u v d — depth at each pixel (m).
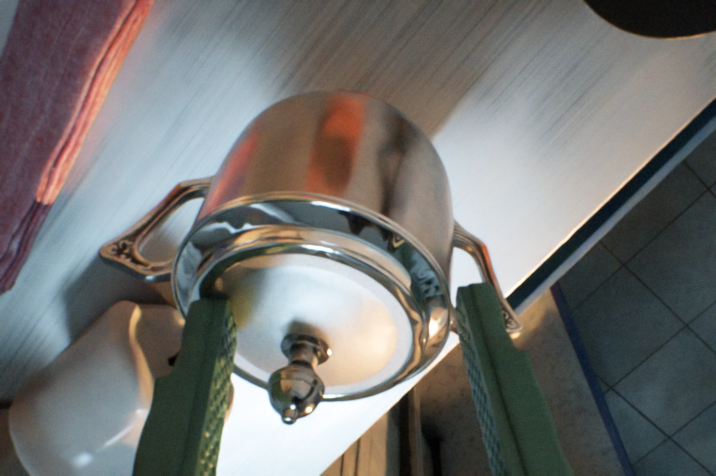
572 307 1.375
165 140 0.312
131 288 0.346
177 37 0.292
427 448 1.265
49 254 0.335
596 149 0.323
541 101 0.312
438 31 0.296
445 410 1.286
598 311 1.382
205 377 0.175
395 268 0.200
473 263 0.348
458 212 0.335
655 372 1.459
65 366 0.304
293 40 0.295
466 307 0.199
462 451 1.334
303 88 0.304
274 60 0.298
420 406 1.278
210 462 0.164
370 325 0.208
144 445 0.156
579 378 1.265
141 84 0.300
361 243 0.195
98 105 0.296
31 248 0.331
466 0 0.290
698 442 1.555
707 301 1.383
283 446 0.398
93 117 0.294
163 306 0.339
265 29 0.292
